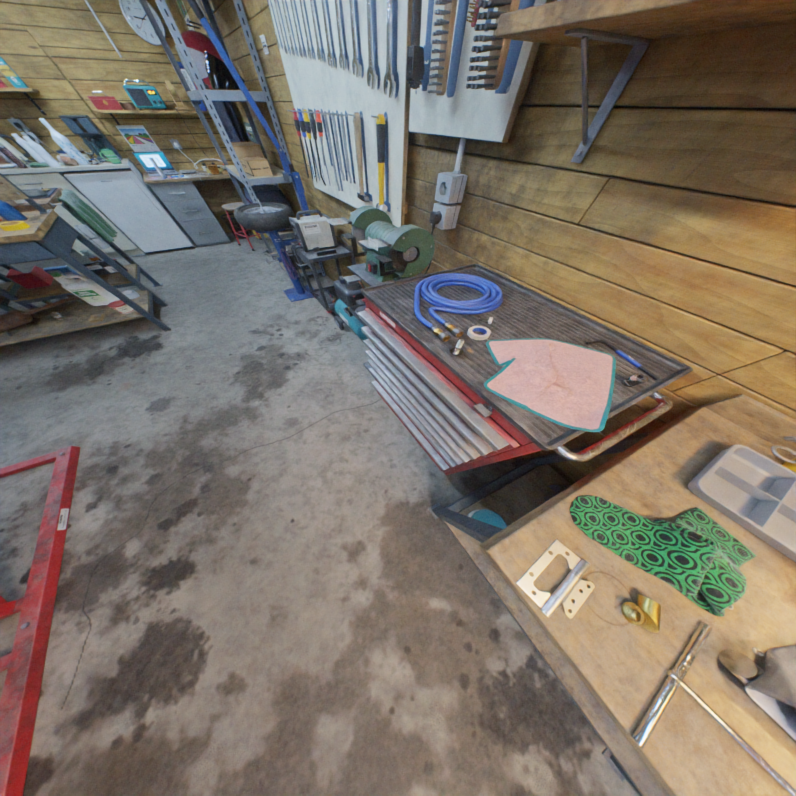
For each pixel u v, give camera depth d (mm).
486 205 680
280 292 2319
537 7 299
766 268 367
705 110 340
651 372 470
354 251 882
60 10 1766
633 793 645
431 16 512
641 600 295
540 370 452
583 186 488
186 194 2549
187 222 2746
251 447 1276
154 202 2481
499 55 428
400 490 1143
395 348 597
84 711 720
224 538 1009
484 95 509
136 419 1380
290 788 643
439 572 944
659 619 279
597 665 267
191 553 975
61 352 1736
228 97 1325
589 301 594
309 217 1505
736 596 282
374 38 644
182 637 822
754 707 250
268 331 1923
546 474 1022
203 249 2967
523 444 421
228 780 650
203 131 2492
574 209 520
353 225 804
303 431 1342
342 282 1426
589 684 261
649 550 327
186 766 663
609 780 657
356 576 933
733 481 392
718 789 219
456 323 582
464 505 954
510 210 633
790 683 236
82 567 942
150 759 669
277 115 1473
